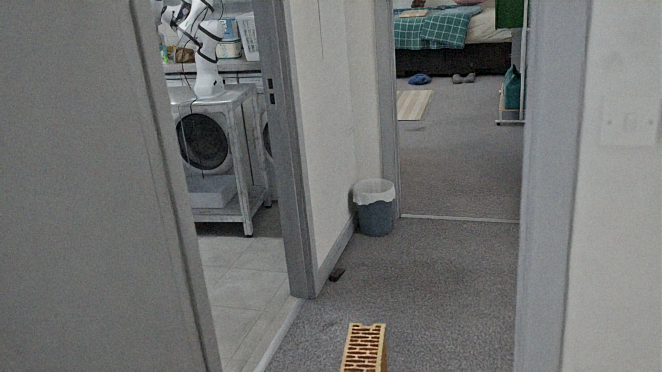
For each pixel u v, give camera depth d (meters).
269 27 2.166
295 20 2.292
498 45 6.382
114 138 1.119
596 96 0.926
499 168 3.917
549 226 1.018
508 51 6.376
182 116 3.596
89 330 1.071
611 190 0.977
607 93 0.919
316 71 2.557
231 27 3.776
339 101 2.912
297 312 2.531
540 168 0.982
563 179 0.978
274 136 2.355
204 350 1.673
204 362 1.692
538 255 1.045
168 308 1.320
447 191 3.629
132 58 1.226
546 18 0.889
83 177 1.042
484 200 3.457
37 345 0.953
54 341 0.989
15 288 0.906
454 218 3.257
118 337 1.152
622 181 0.965
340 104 2.930
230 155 3.599
